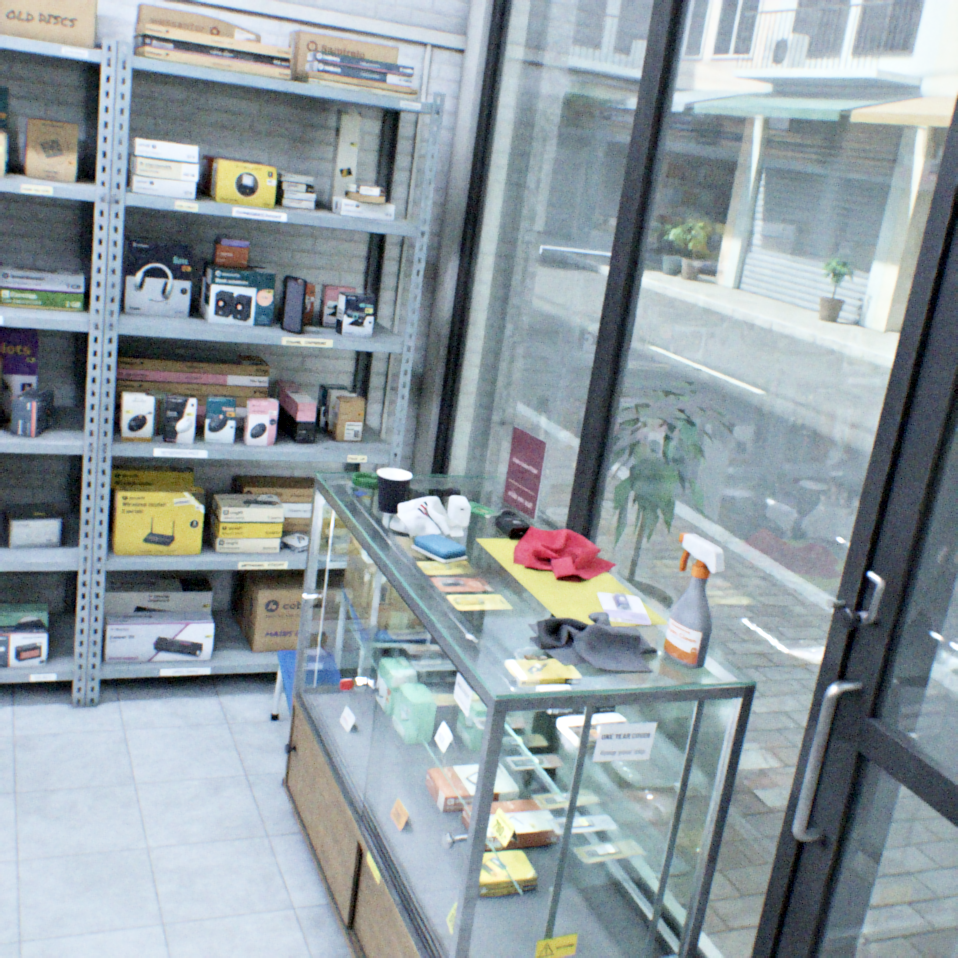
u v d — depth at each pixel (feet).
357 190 11.378
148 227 11.837
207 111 11.704
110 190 10.262
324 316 12.014
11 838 9.443
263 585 12.327
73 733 11.106
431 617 7.011
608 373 9.578
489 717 6.180
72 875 9.108
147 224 11.825
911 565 6.020
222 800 10.383
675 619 6.810
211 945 8.570
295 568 11.992
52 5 9.798
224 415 11.455
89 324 10.513
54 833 9.586
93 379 12.053
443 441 13.118
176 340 12.287
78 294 10.833
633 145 9.275
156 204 10.409
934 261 5.804
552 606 7.414
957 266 5.721
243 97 11.789
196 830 9.900
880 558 6.172
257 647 12.400
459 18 12.339
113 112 10.041
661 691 6.520
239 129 11.869
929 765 5.825
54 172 10.551
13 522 11.147
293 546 12.178
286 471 13.185
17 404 10.709
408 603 7.402
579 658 6.694
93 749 10.887
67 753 10.759
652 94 9.023
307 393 12.993
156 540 11.506
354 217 11.394
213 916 8.880
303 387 12.955
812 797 6.400
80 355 11.933
